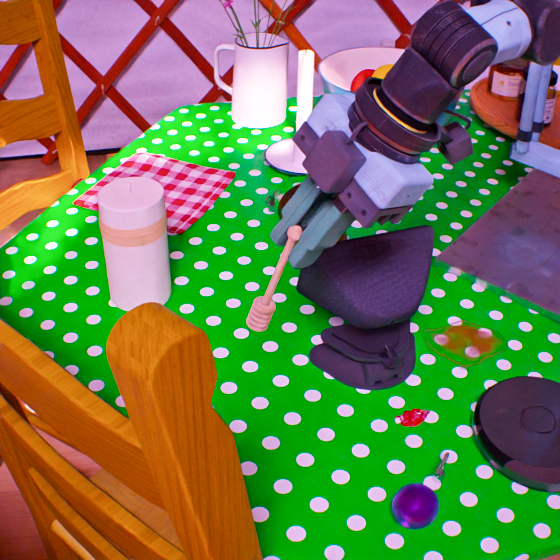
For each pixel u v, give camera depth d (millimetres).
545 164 1040
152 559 662
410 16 2332
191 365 393
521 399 763
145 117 2703
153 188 858
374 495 699
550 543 649
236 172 1179
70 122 1478
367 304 756
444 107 532
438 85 512
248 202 1108
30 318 893
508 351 861
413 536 661
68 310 907
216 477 463
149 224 841
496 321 904
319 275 763
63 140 1498
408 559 641
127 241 844
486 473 718
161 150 1235
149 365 370
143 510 1031
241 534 527
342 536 661
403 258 774
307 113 1139
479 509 683
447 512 682
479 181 1176
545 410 750
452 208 1109
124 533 657
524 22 526
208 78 2559
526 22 528
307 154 584
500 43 512
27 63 2549
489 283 945
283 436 758
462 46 487
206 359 401
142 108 2685
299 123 1151
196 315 905
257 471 721
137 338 378
